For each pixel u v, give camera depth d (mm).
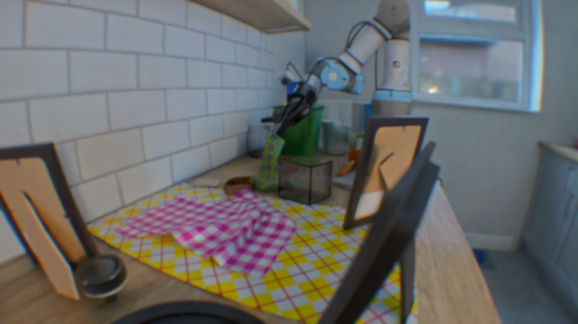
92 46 361
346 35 1306
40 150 192
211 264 308
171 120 576
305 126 827
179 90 586
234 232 373
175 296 250
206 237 369
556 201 1133
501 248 1605
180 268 296
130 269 287
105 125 414
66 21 305
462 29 1537
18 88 257
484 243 1661
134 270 286
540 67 1246
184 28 567
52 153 197
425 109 1667
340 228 397
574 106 1172
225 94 765
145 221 409
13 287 208
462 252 306
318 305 240
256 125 967
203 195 538
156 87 519
